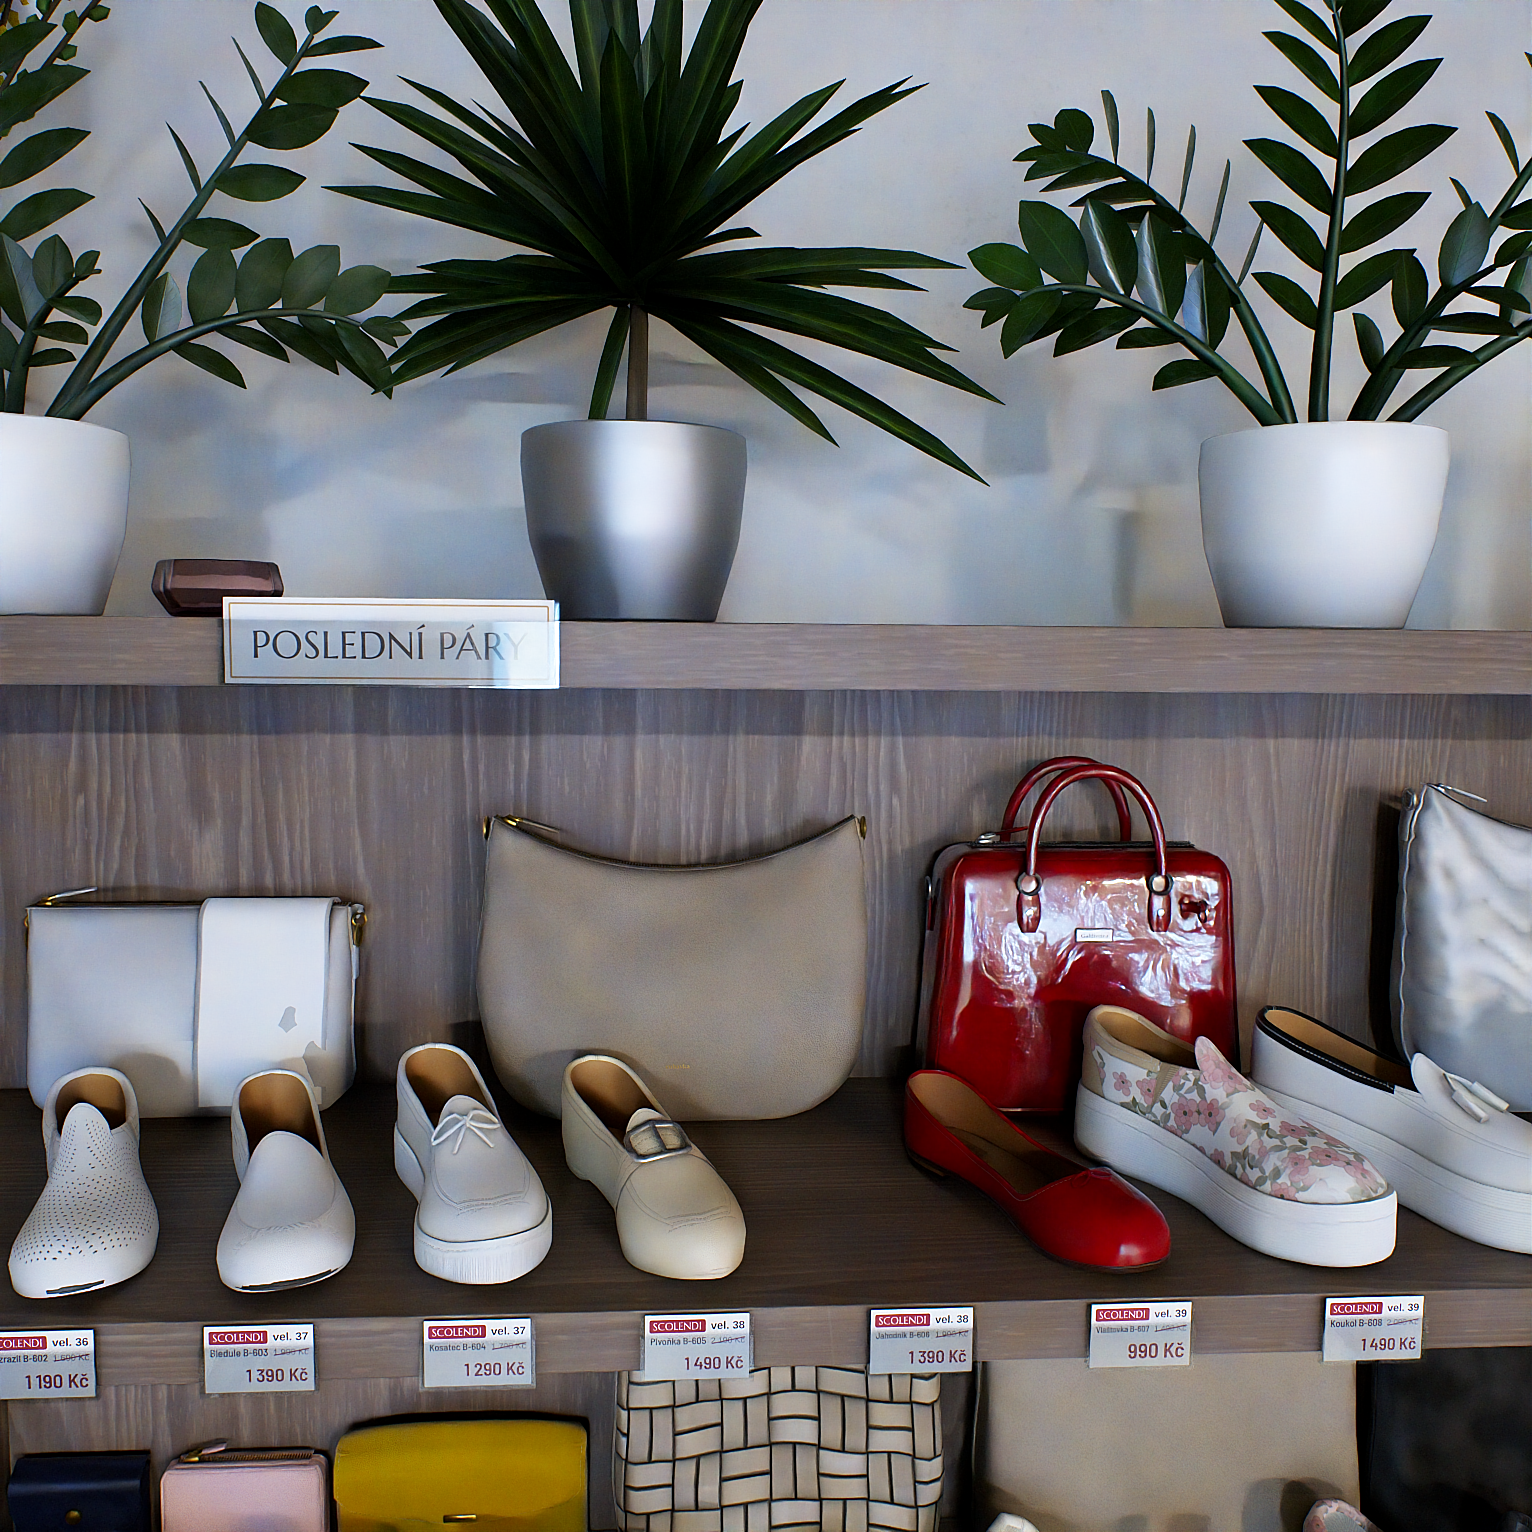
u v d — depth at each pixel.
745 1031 1.131
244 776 1.199
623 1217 0.898
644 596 0.880
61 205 0.845
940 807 1.245
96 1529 1.213
